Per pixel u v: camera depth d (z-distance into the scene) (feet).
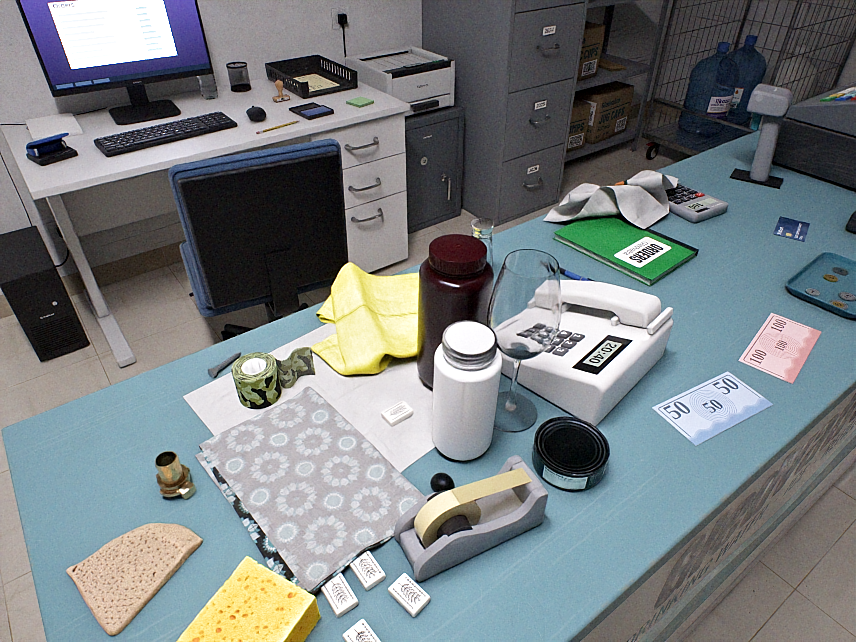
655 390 2.576
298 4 8.086
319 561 1.923
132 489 2.161
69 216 7.181
